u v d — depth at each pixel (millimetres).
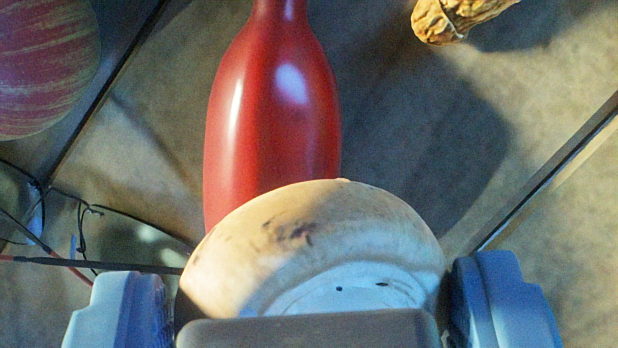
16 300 541
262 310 217
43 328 541
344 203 221
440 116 422
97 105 486
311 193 222
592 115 399
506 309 213
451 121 421
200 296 221
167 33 456
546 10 392
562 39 393
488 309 215
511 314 212
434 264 229
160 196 486
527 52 400
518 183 419
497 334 208
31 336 546
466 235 435
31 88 432
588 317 427
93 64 455
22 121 441
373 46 422
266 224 219
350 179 446
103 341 208
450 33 394
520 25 398
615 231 410
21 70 427
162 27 456
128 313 215
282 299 218
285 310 220
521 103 407
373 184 443
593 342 429
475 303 217
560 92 400
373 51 423
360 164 442
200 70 456
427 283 229
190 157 473
